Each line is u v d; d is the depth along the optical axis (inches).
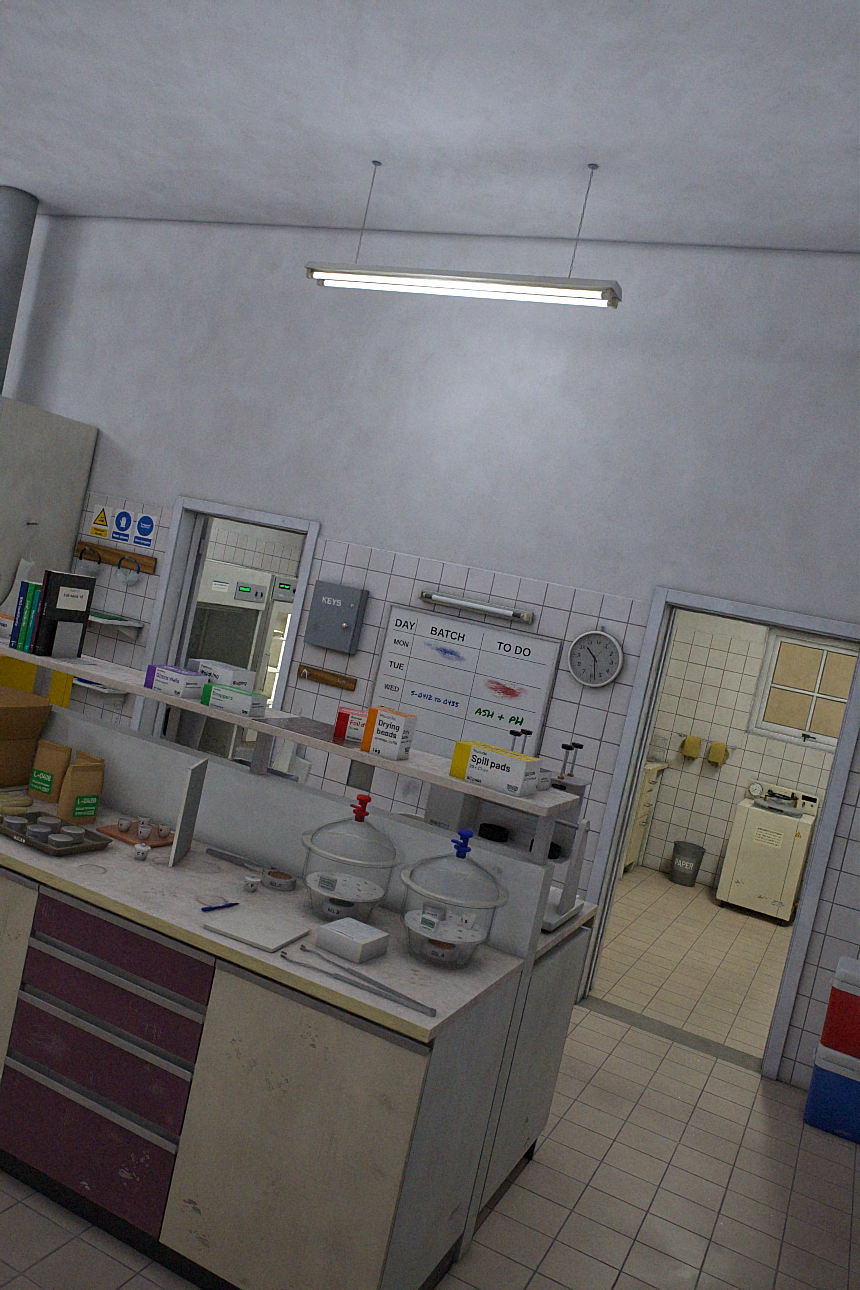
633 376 198.89
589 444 201.98
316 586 222.17
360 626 220.53
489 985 100.67
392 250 222.33
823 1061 165.84
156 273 249.35
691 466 193.48
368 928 103.49
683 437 194.34
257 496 234.22
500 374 210.52
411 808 214.31
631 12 126.99
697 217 182.21
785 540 185.85
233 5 145.11
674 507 194.48
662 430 196.07
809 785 314.31
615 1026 191.13
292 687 227.80
